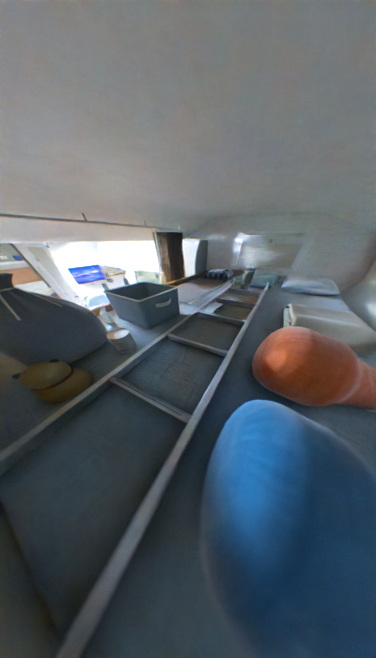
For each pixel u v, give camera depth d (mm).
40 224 653
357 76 178
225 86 197
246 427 201
